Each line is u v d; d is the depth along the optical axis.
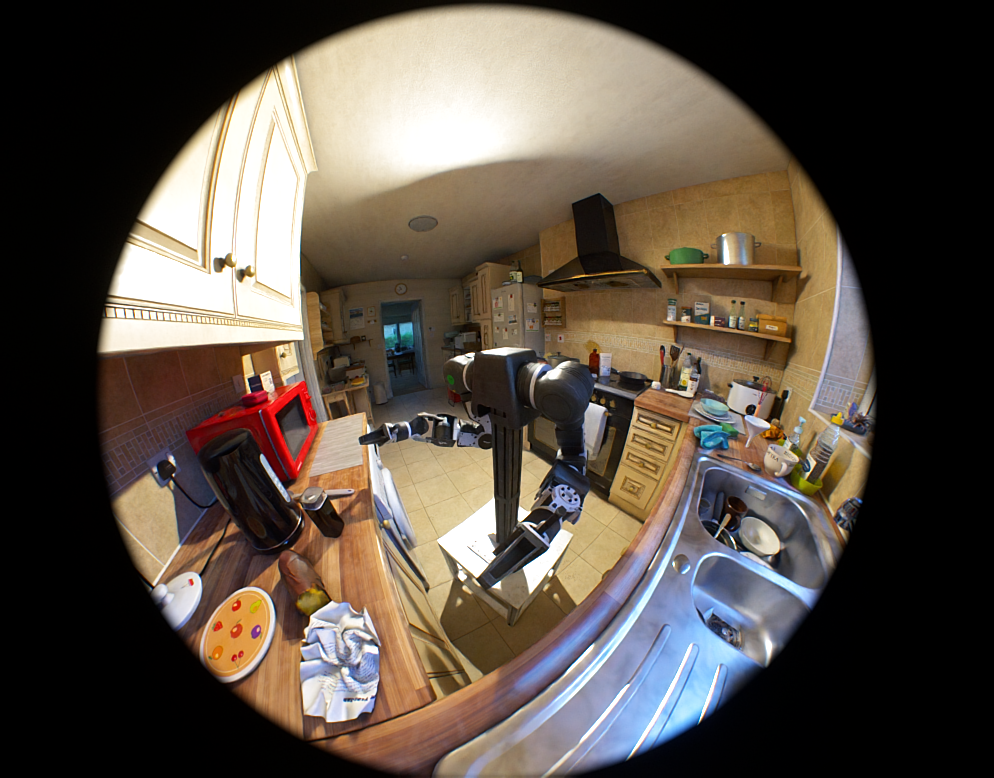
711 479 0.386
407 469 1.917
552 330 2.161
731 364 0.729
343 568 0.245
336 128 0.306
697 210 0.576
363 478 0.518
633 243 1.094
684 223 0.696
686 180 0.498
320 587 0.175
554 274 1.508
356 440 0.730
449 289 4.081
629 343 1.432
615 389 1.161
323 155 0.422
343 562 0.257
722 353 0.774
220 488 0.153
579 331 1.859
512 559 0.184
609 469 1.258
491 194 1.153
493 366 0.429
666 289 1.017
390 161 0.641
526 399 0.410
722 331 0.684
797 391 0.288
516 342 2.250
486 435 0.624
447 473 1.867
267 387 0.530
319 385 1.998
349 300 3.138
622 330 1.458
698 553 0.192
